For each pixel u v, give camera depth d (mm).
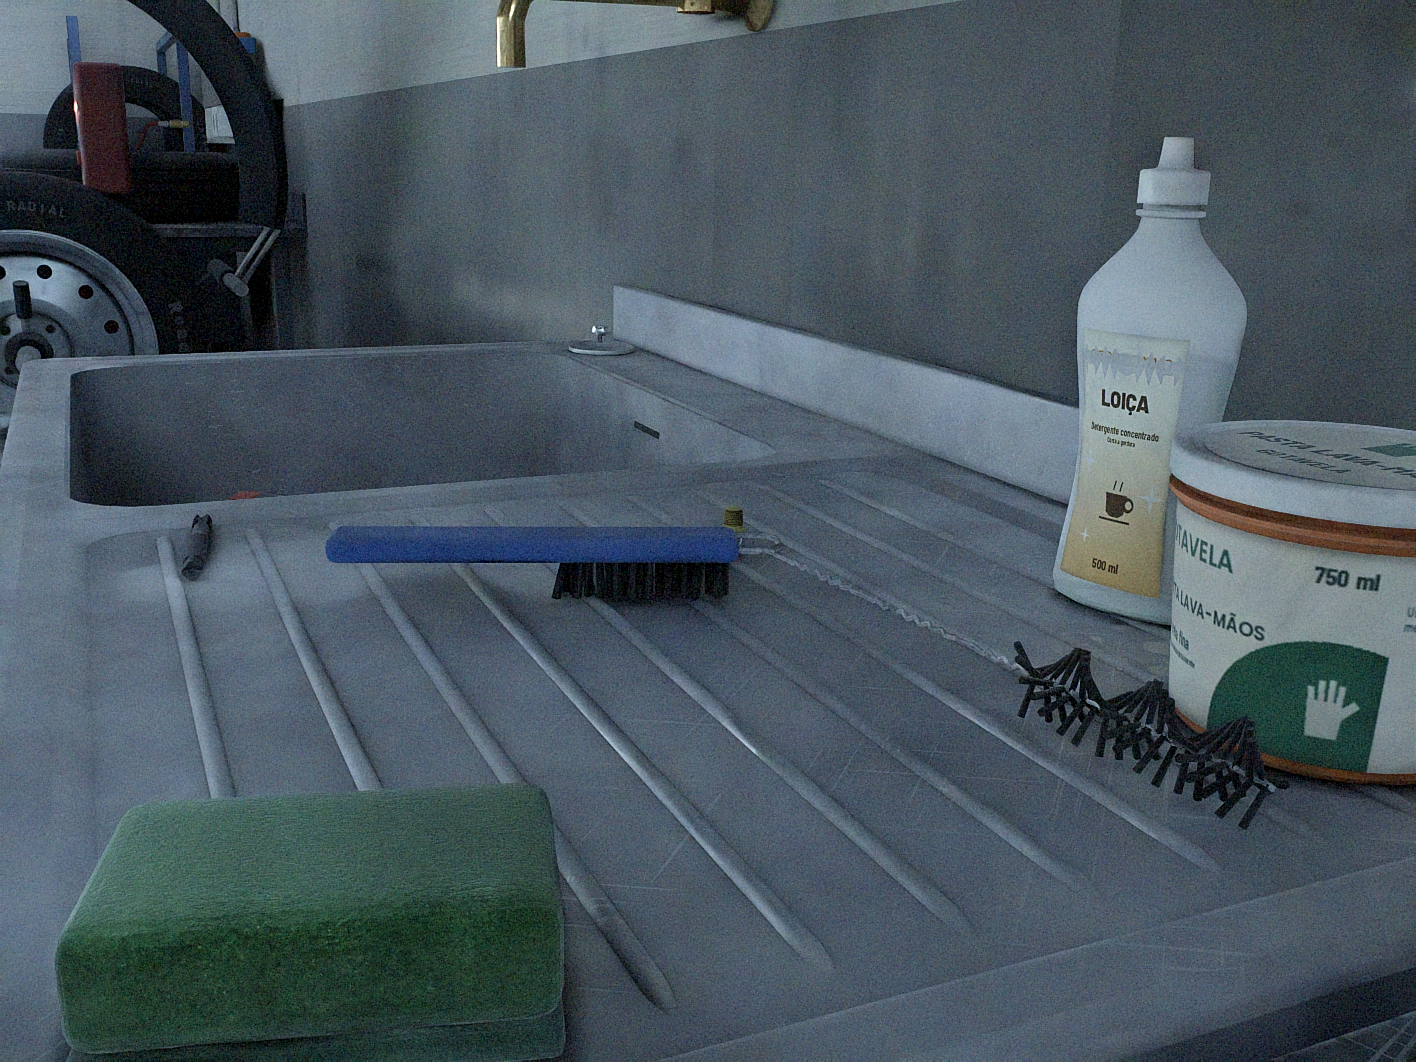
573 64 1574
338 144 2997
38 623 575
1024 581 686
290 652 567
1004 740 496
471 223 2045
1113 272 602
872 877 400
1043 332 844
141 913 296
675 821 431
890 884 396
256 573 670
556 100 1640
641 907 381
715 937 367
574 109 1585
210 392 1294
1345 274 638
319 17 3069
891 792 454
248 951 292
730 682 545
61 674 521
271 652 566
